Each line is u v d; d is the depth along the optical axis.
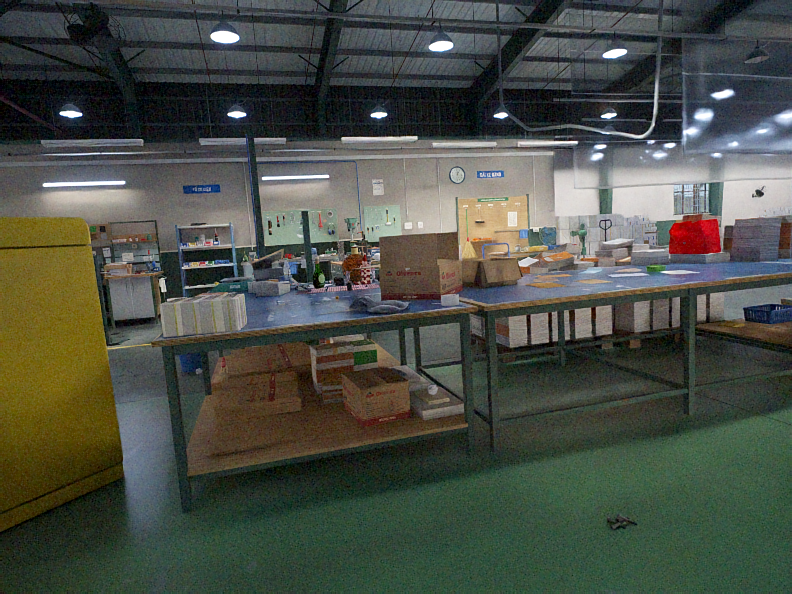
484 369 4.059
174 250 8.740
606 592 1.506
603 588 1.523
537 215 10.624
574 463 2.342
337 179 9.393
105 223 8.406
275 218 9.118
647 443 2.503
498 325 4.324
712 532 1.760
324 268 9.492
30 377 2.150
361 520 1.982
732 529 1.769
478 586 1.568
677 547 1.692
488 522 1.911
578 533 1.805
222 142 7.314
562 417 2.920
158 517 2.105
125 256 8.498
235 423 2.669
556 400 3.215
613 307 4.654
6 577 1.769
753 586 1.491
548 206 10.675
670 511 1.904
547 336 4.254
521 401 3.240
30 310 2.154
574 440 2.594
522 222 10.426
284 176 9.097
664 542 1.722
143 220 8.559
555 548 1.729
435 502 2.079
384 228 9.697
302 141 9.151
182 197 8.692
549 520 1.897
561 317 3.964
